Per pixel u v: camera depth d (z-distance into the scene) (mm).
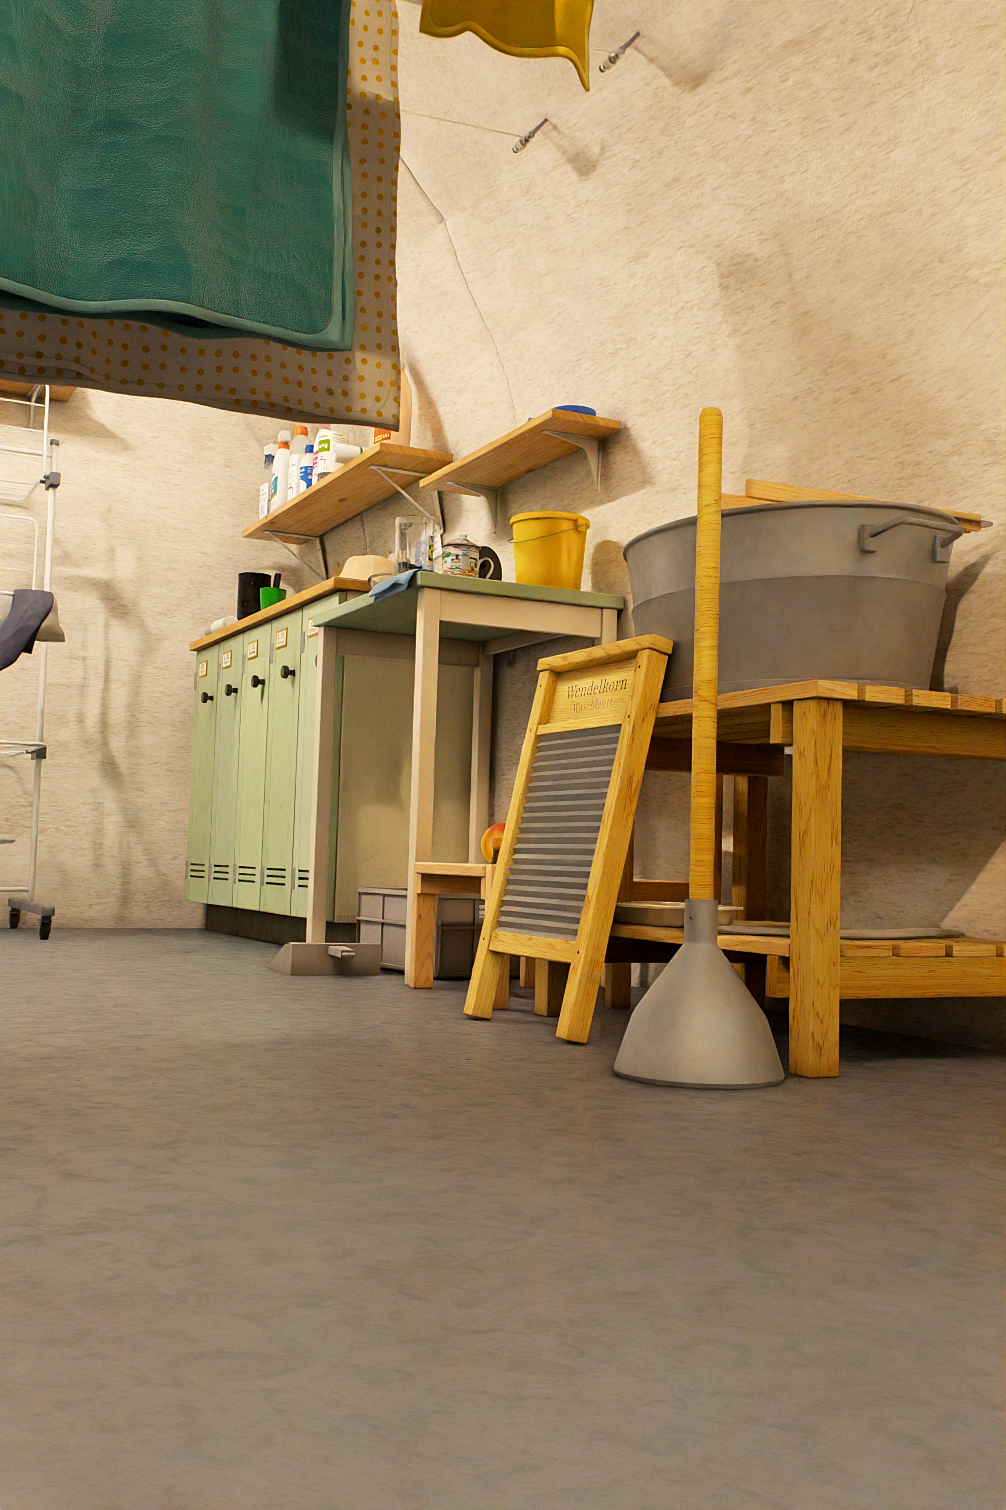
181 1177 1086
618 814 1977
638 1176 1134
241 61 1848
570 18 2083
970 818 2094
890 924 2227
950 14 2056
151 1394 656
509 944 2143
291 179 1878
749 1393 678
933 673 2179
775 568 1910
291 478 4288
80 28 1786
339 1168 1131
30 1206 989
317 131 1898
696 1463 598
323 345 1887
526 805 2231
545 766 2210
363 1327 754
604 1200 1050
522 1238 938
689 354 2746
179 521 4599
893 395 2277
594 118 2727
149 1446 599
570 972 1958
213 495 4653
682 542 2008
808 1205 1056
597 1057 1813
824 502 1876
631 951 2282
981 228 2098
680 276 2722
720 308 2644
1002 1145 1316
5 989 2463
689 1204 1046
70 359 2054
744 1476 587
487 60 2808
